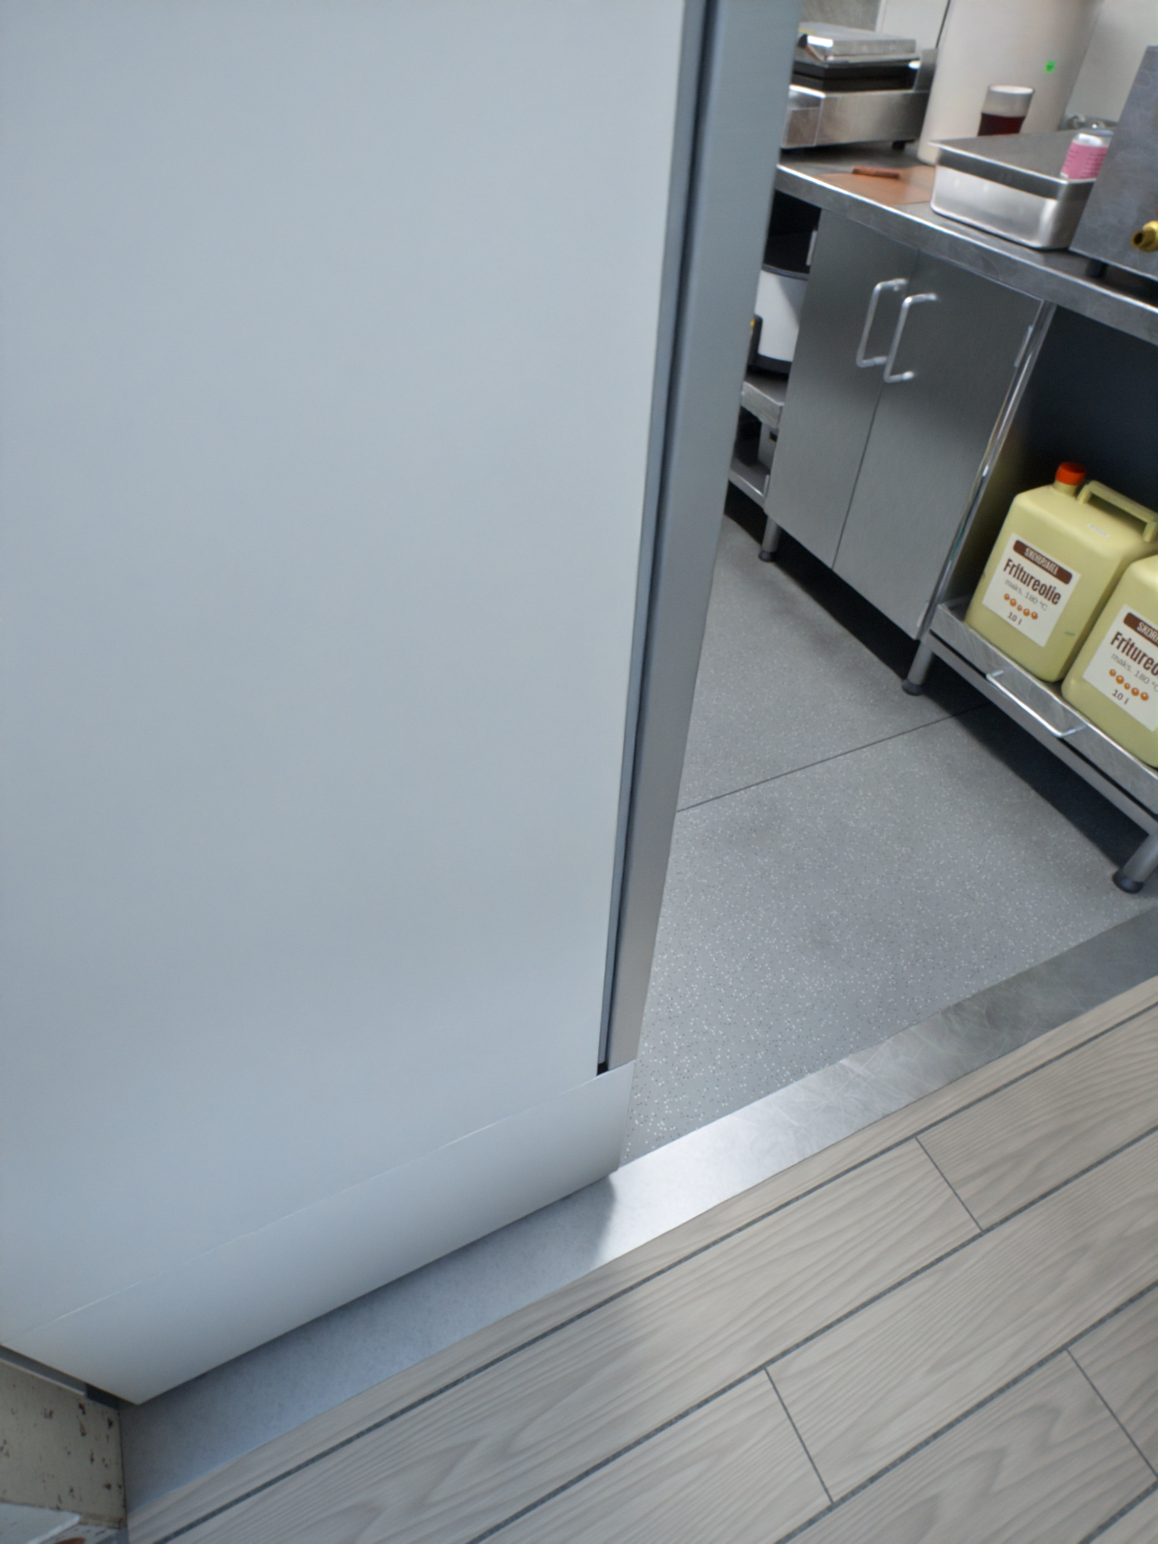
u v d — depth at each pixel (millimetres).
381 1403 990
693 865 1556
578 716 506
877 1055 1305
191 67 247
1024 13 1552
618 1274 1089
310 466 339
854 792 1696
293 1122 684
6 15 225
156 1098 581
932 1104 1256
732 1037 1322
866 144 1931
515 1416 985
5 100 235
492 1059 762
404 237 299
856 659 1997
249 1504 925
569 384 363
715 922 1470
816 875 1547
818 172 1711
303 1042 613
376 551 376
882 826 1635
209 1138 645
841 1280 1092
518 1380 1009
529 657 458
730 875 1542
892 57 1751
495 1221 1072
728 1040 1318
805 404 1906
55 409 289
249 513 341
